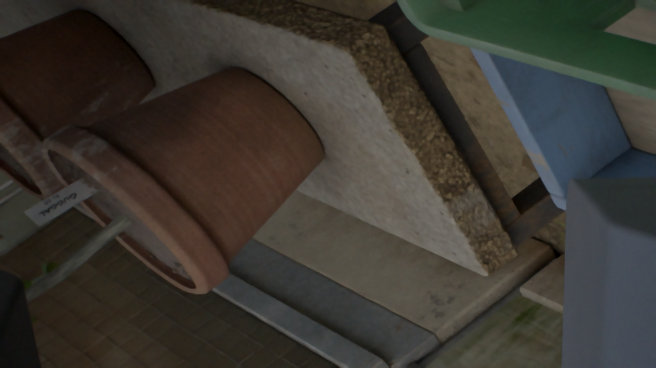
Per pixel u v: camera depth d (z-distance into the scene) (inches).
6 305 3.58
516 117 38.43
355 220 152.38
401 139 41.12
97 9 52.41
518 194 47.93
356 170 46.25
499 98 38.18
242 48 44.19
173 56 50.37
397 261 144.46
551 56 26.06
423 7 28.59
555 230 135.46
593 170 41.00
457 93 124.83
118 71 52.92
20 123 50.23
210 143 43.50
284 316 141.23
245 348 141.25
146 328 149.47
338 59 39.15
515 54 26.82
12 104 50.33
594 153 40.70
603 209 4.46
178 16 46.11
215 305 148.46
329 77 40.84
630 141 41.49
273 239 154.81
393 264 144.30
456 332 135.76
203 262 43.57
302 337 137.76
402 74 39.98
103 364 147.17
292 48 41.01
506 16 27.75
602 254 4.42
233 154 43.80
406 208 45.83
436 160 42.25
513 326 133.04
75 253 44.79
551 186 40.66
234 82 45.00
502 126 123.83
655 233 4.06
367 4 122.75
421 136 41.46
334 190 49.90
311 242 151.99
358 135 43.25
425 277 140.98
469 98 123.88
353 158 45.44
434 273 140.99
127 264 160.16
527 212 47.09
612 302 4.35
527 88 37.94
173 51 49.85
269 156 44.58
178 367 142.53
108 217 48.82
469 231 44.43
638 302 4.20
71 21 52.82
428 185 42.64
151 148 42.83
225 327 144.98
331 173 48.48
